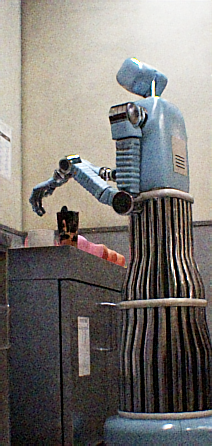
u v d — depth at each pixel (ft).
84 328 8.834
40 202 9.759
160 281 8.526
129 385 8.481
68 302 8.346
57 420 8.188
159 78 9.372
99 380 9.368
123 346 8.698
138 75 9.162
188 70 12.703
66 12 13.450
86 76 13.177
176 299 8.429
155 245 8.799
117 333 10.480
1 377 7.284
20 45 13.568
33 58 13.496
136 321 8.704
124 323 8.755
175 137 9.019
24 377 8.353
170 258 8.616
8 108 12.789
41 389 8.283
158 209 8.749
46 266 8.459
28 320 8.430
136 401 8.376
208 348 8.585
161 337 8.371
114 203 8.740
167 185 8.777
